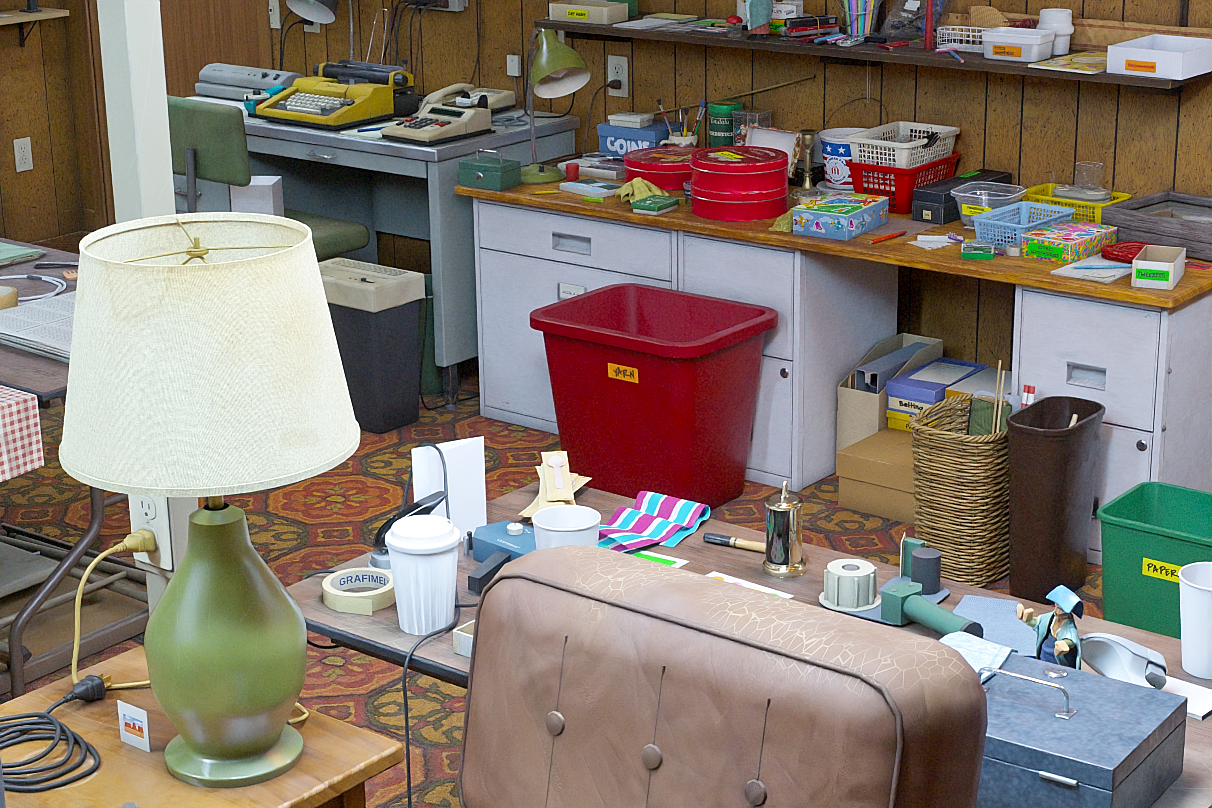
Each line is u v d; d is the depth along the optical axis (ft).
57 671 14.370
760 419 17.504
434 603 8.784
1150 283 15.093
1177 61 15.521
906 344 18.307
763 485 17.624
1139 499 14.722
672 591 6.910
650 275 17.852
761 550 9.628
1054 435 14.683
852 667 6.397
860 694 6.332
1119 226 16.266
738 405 16.963
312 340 7.297
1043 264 15.796
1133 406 15.375
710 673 6.621
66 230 25.483
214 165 19.106
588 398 16.963
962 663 6.582
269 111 20.105
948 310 18.441
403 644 8.750
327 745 8.043
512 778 7.116
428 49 21.463
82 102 25.079
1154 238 16.064
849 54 17.187
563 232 18.332
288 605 7.751
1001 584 15.550
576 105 20.451
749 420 17.155
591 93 20.301
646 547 9.731
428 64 21.513
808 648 6.511
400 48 21.699
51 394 12.174
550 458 10.330
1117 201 16.815
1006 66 16.348
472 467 9.802
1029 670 7.717
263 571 7.713
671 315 17.651
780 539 9.335
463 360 19.652
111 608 15.271
